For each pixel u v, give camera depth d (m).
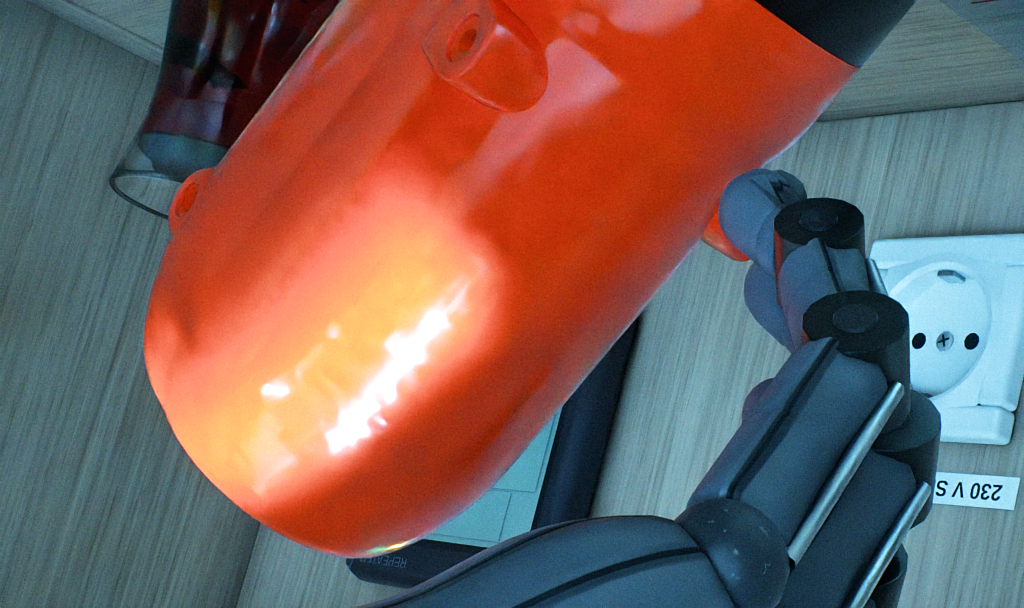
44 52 0.759
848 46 0.321
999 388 0.551
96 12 0.743
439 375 0.329
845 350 0.234
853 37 0.320
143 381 0.784
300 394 0.332
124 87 0.780
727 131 0.320
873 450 0.247
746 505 0.214
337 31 0.343
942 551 0.556
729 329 0.650
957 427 0.557
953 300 0.584
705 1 0.306
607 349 0.348
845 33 0.318
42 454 0.756
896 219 0.612
